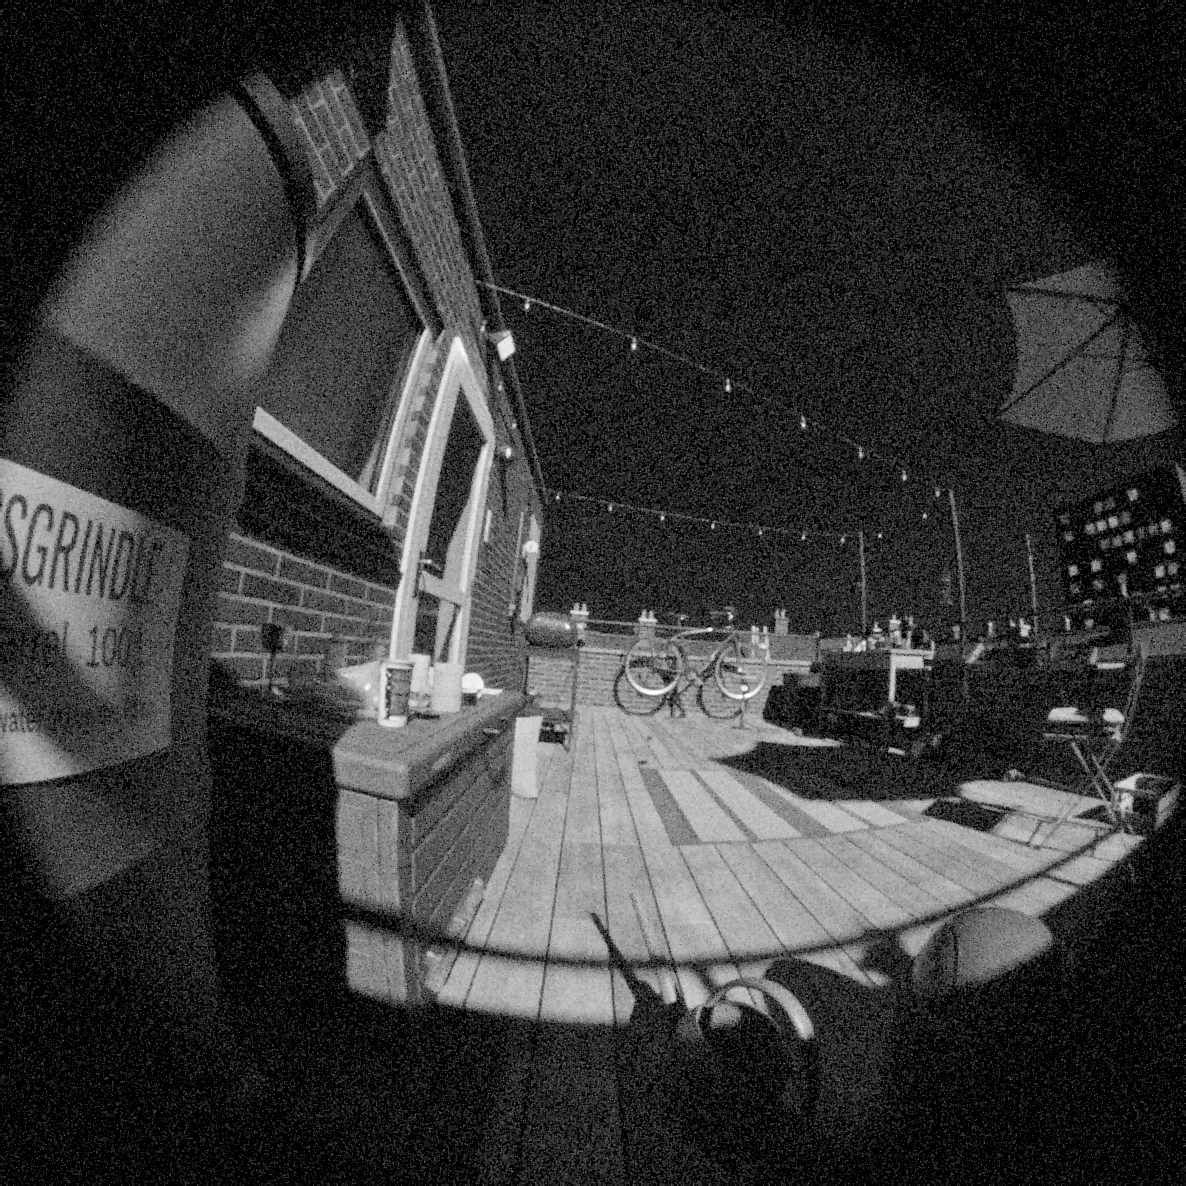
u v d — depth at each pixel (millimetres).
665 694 4849
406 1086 309
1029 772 1625
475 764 811
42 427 64
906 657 2799
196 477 169
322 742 454
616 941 781
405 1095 291
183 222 97
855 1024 425
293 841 424
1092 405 1082
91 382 81
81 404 80
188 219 99
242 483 239
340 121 515
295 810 431
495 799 1027
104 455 99
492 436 2507
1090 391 1035
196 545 183
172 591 161
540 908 903
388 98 611
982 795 1504
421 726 644
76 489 87
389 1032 376
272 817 428
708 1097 275
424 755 501
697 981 631
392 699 609
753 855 1245
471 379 1949
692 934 807
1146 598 1004
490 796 964
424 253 1187
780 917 849
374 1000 384
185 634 180
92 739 97
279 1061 266
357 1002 382
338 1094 252
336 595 1076
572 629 2877
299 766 432
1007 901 629
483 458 2411
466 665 2485
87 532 96
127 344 94
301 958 391
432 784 566
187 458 156
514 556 3759
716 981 626
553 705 4823
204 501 184
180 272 110
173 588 162
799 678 4282
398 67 556
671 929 832
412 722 663
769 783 2120
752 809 1710
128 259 76
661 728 3950
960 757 2288
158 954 99
